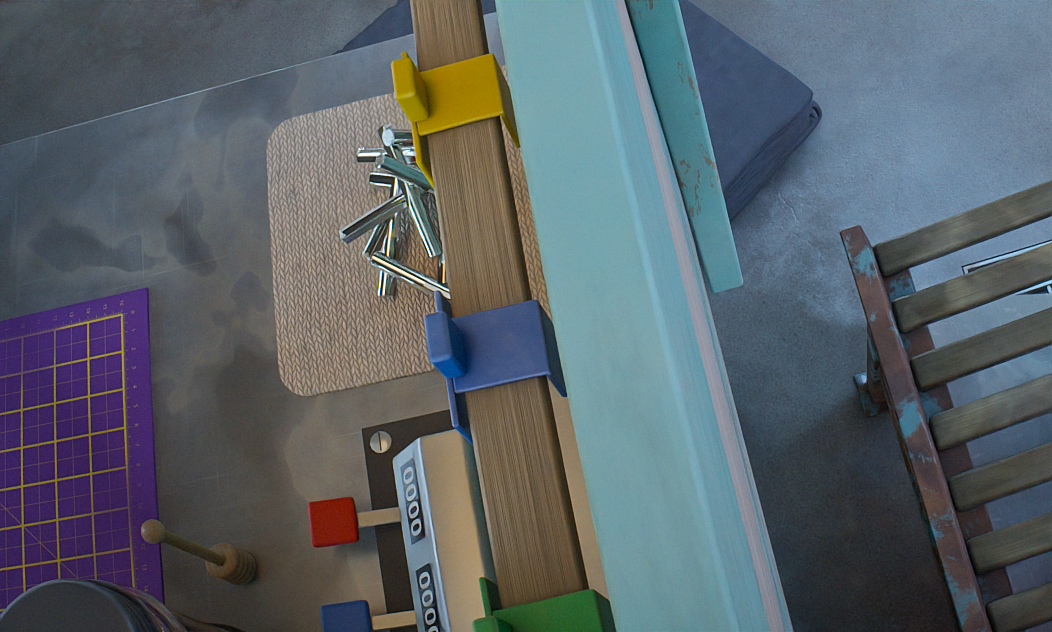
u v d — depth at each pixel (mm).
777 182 1665
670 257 357
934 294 1129
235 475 693
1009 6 1766
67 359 741
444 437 644
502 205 467
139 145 825
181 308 755
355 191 784
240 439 705
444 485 629
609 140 271
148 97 1859
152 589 656
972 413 1065
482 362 431
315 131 811
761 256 1611
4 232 800
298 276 756
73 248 787
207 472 695
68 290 770
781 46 1776
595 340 247
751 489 571
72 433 713
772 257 1609
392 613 621
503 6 293
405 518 642
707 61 1649
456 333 429
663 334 246
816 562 1394
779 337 1550
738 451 530
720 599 217
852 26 1779
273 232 774
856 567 1385
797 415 1493
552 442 416
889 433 1467
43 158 829
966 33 1751
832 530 1412
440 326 419
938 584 1362
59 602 489
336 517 644
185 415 716
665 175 533
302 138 809
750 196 1642
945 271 1569
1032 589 977
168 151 820
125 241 786
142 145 825
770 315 1567
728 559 238
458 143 483
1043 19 1748
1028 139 1653
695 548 222
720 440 362
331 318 738
